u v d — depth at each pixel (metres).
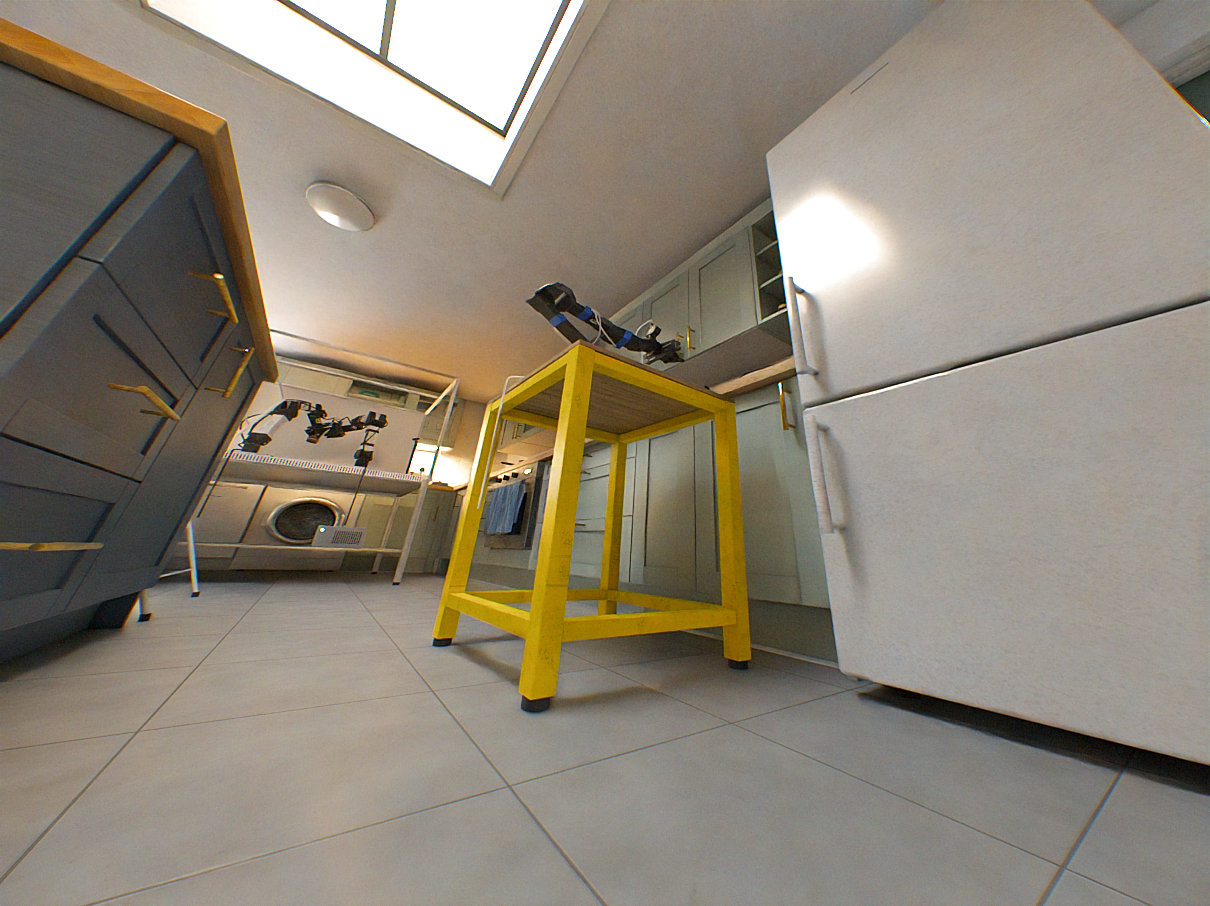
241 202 0.618
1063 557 0.507
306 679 0.626
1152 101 0.573
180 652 0.743
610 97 1.456
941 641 0.574
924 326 0.725
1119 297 0.538
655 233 2.063
